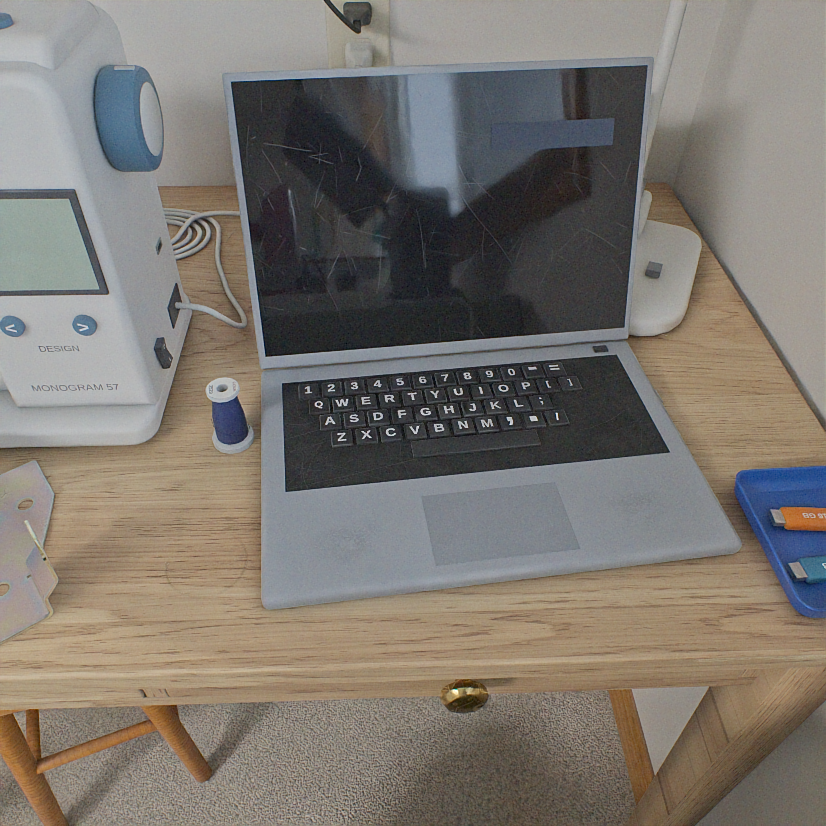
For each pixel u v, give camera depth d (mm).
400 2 771
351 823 1063
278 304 596
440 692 564
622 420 581
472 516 510
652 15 790
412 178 570
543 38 802
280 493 523
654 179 925
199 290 729
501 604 478
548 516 511
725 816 821
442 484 531
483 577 478
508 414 584
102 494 540
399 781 1106
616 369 626
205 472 557
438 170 570
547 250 609
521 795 1093
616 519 510
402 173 567
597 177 590
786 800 695
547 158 578
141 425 558
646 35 804
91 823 1058
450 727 1165
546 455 553
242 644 455
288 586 468
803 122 646
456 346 633
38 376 541
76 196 440
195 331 682
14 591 477
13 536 509
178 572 493
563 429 573
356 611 473
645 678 557
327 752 1135
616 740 1154
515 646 457
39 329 511
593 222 605
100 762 1119
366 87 538
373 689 551
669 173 920
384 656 451
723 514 515
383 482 532
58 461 563
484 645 457
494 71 546
